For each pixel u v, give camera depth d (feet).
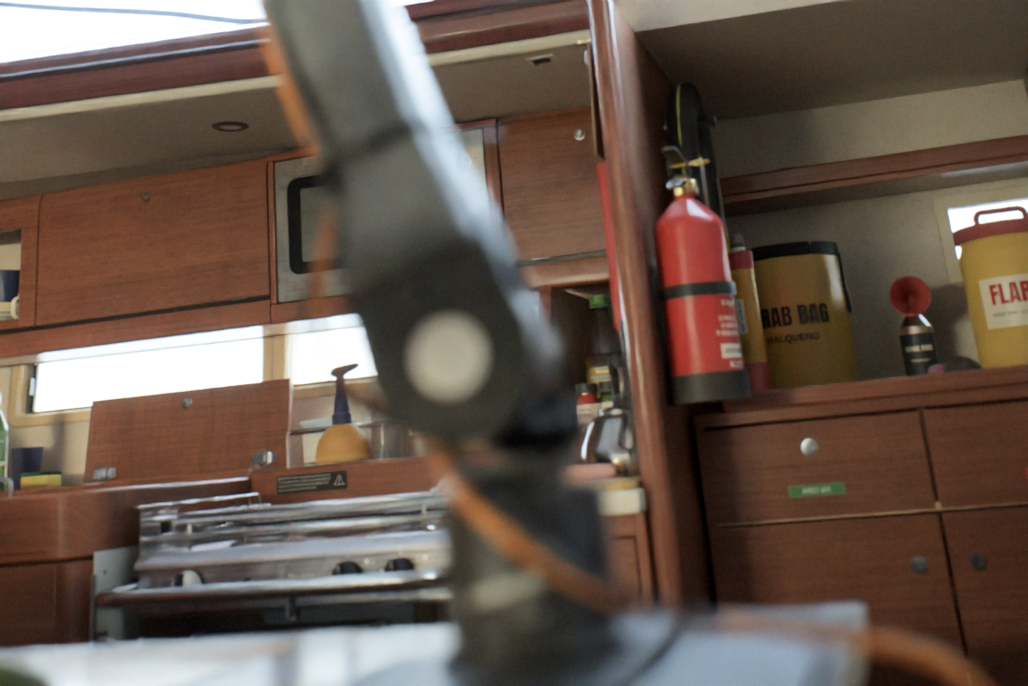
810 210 9.018
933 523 6.171
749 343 7.115
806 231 8.972
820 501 6.351
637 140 6.726
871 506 6.275
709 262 6.248
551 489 1.434
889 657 6.062
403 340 1.516
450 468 1.457
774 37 7.546
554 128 8.668
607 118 6.399
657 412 5.931
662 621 1.651
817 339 7.869
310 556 6.306
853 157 9.067
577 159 8.554
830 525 6.305
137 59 8.026
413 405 1.490
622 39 6.834
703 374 6.050
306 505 6.550
